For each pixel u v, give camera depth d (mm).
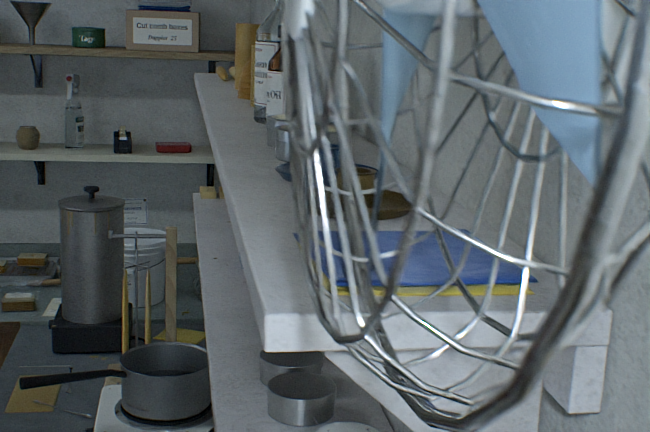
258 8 2718
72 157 2760
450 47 180
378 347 257
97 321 2253
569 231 580
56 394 2011
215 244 1788
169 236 2024
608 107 171
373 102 1151
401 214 721
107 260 2232
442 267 554
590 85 202
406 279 525
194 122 3032
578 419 566
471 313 499
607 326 514
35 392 2016
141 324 2479
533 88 244
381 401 546
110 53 2709
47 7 2744
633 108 162
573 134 219
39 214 3017
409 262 562
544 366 205
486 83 178
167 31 2750
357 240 412
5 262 2840
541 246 624
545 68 231
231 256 1706
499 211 704
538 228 629
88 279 2224
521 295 302
